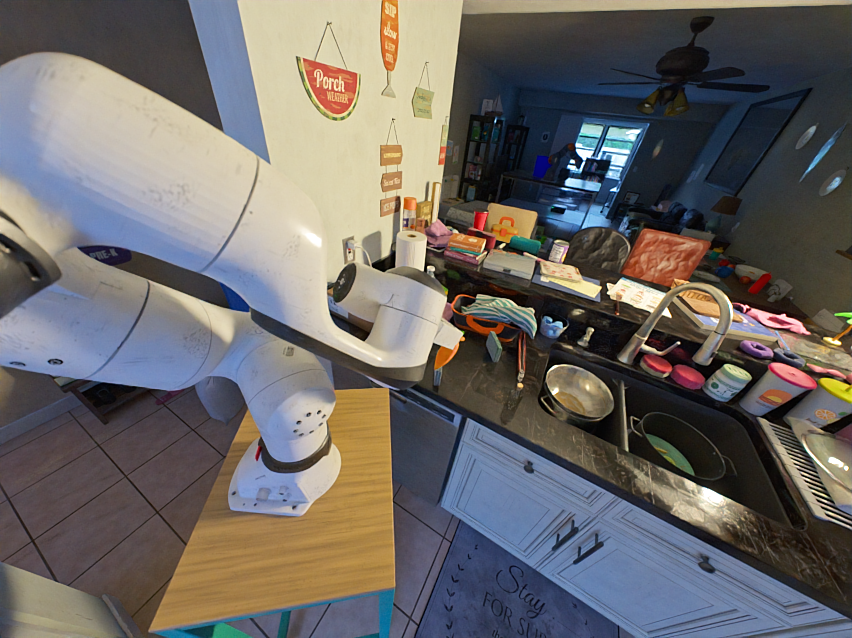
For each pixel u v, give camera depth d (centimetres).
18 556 112.8
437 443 105.0
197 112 167.5
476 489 109.0
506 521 109.4
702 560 72.3
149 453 149.4
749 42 236.9
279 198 21.7
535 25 259.3
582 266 150.3
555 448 77.6
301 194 24.1
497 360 103.3
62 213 15.8
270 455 51.4
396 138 122.7
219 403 158.7
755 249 290.2
